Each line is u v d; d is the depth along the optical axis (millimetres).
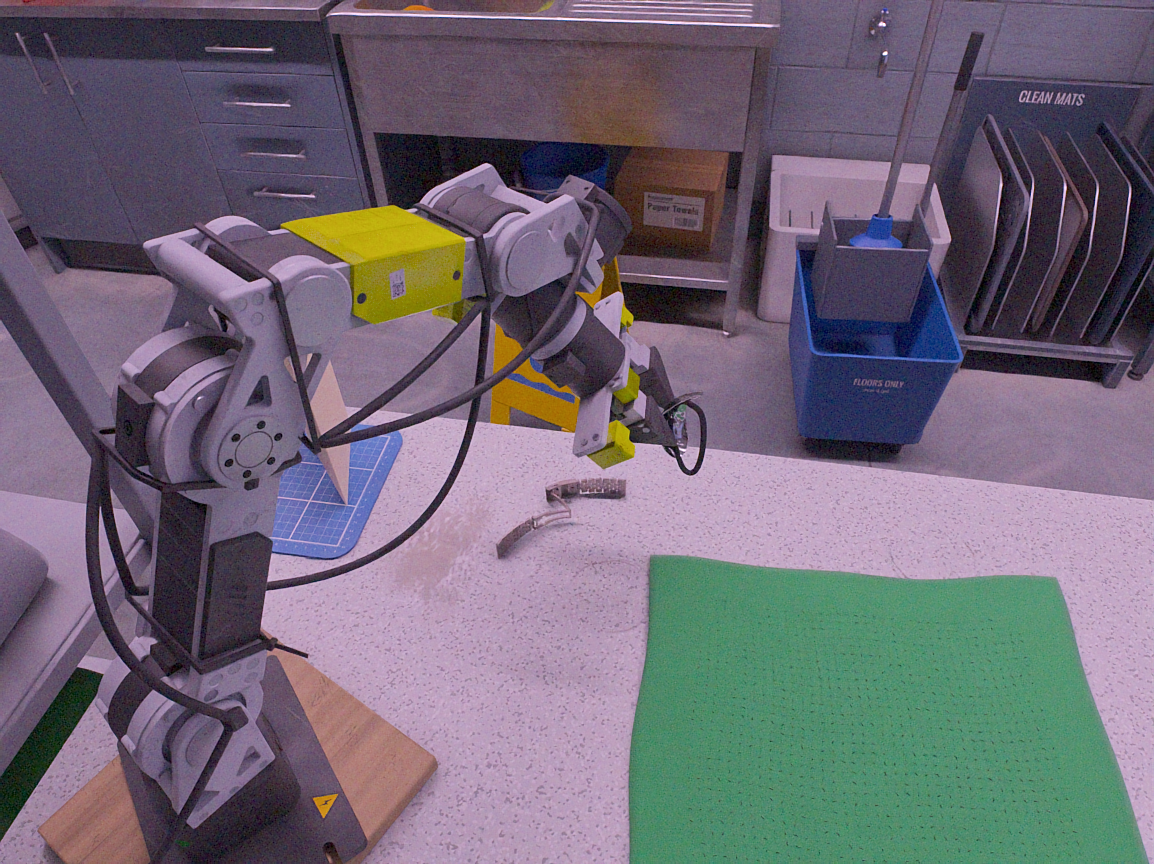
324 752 585
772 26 1747
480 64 1940
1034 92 2268
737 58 1813
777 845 543
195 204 2450
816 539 738
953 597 682
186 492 379
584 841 553
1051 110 2292
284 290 360
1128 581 693
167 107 2229
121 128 2308
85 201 2527
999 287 2189
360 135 2214
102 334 2506
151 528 781
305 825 540
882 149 2492
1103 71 2212
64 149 2399
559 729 613
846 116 2444
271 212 2416
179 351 381
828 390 1835
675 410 647
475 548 743
